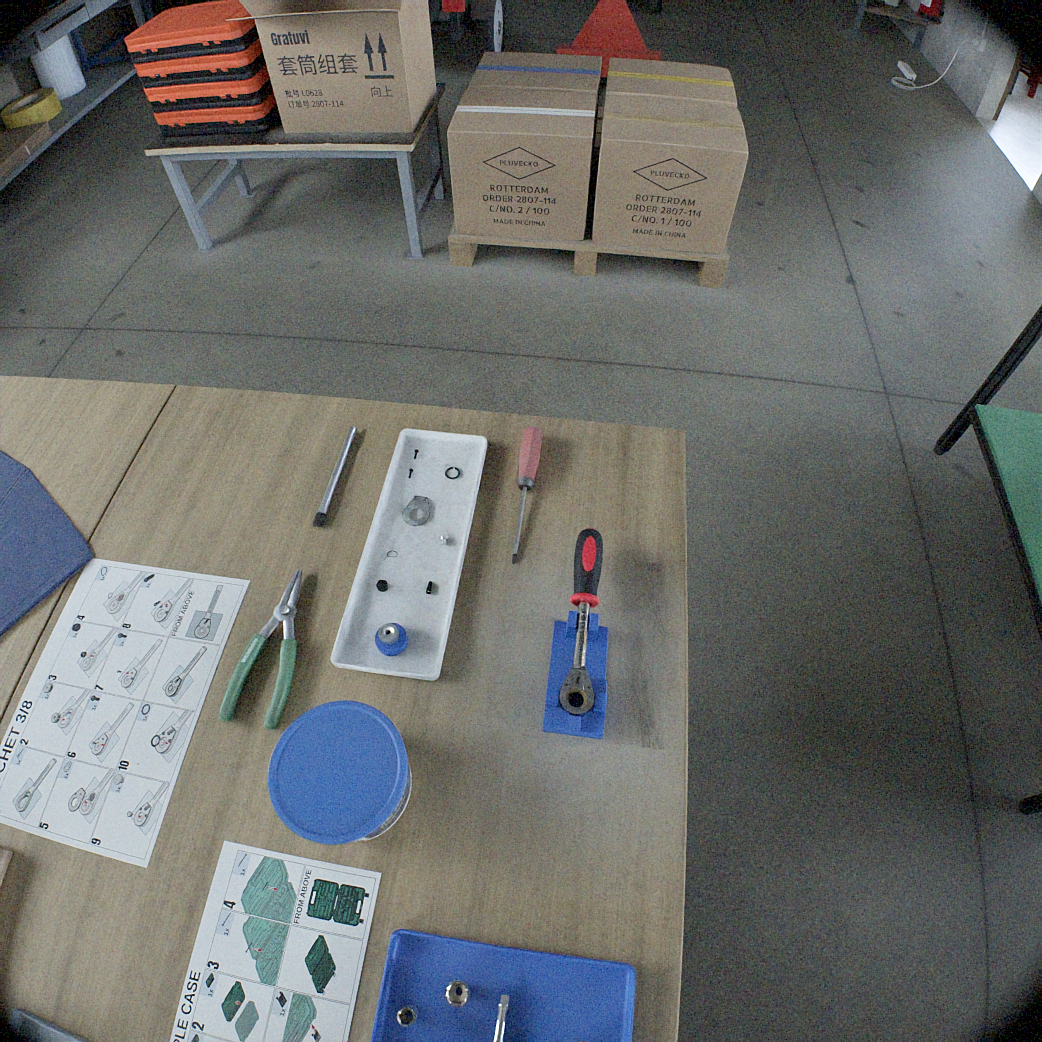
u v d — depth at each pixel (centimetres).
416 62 184.1
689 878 119.1
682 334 203.5
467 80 319.7
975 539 159.7
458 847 52.1
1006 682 138.1
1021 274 226.1
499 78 207.0
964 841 119.8
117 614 64.1
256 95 188.4
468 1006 45.3
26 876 49.9
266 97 193.1
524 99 196.5
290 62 175.9
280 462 74.9
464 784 54.9
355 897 49.9
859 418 183.1
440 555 67.2
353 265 226.9
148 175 274.9
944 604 149.6
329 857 51.7
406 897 50.0
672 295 214.5
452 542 68.1
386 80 178.7
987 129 303.9
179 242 240.6
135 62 177.0
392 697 59.2
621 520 69.6
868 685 139.2
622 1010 45.0
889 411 184.7
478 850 51.9
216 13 176.7
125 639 62.6
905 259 228.4
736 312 209.5
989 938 108.8
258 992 45.8
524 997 45.6
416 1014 43.5
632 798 54.0
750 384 190.9
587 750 56.3
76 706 58.6
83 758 55.9
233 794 54.4
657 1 384.2
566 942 48.0
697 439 179.2
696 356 197.8
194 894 49.8
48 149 304.0
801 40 365.4
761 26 378.0
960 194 258.9
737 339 202.1
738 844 122.2
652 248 209.8
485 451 74.1
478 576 66.1
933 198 255.4
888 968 107.9
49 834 52.0
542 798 54.2
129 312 217.0
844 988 106.7
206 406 80.2
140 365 201.0
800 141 280.7
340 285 220.5
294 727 50.3
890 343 201.5
